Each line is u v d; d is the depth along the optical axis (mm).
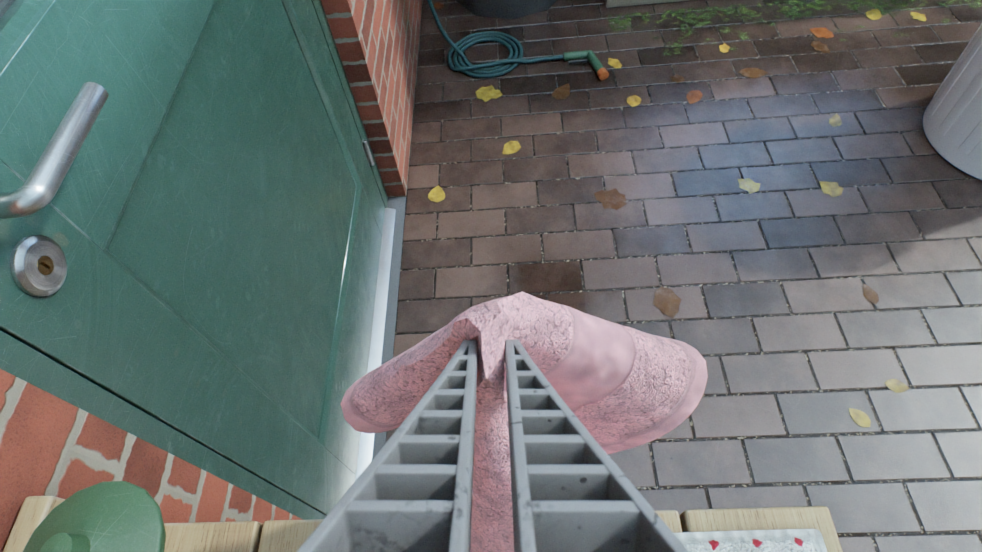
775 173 1704
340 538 90
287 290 1000
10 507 368
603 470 101
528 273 1582
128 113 591
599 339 188
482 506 203
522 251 1626
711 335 1430
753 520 420
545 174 1783
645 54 2067
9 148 448
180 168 698
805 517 418
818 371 1354
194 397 680
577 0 2294
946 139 1649
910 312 1417
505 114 1954
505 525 208
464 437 112
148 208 632
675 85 1960
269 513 731
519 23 2241
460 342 172
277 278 961
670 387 212
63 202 499
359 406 212
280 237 983
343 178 1369
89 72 539
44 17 489
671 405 218
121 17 588
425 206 1753
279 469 902
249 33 907
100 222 542
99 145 547
